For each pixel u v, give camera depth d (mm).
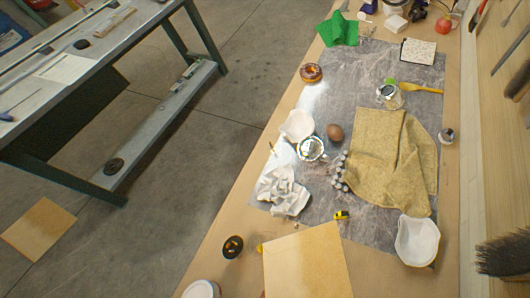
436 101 1152
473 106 977
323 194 886
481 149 814
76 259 1444
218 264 755
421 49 1352
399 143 1011
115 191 1677
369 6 1585
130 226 1554
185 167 1790
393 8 1522
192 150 1869
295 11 2963
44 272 1404
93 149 1851
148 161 1808
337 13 1437
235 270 747
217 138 1935
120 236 1520
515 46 608
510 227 530
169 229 1551
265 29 2746
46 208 1599
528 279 412
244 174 922
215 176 1757
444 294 727
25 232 1515
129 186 1699
